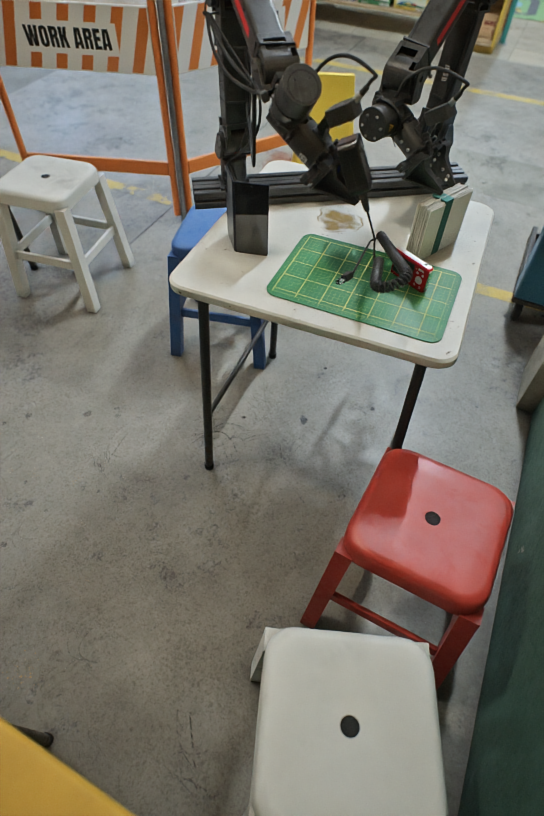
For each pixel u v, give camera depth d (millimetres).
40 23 1924
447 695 1240
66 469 1608
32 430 1698
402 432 1174
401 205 1272
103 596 1365
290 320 1000
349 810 739
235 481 1597
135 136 3065
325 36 4328
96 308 2058
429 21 960
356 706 825
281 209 1245
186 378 1861
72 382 1834
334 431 1729
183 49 1993
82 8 1877
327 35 4346
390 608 1366
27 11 1899
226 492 1572
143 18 1885
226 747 1162
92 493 1557
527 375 1810
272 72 819
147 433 1703
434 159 1072
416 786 759
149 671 1255
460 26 1055
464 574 964
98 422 1726
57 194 1769
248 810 777
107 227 2123
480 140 3157
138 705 1209
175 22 1916
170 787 1114
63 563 1419
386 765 776
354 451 1680
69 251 1880
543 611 1048
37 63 2029
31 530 1477
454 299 1043
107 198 1998
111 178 2746
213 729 1183
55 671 1250
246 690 1235
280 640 882
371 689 840
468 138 3170
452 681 1260
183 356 1930
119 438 1687
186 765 1139
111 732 1174
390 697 833
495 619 1343
